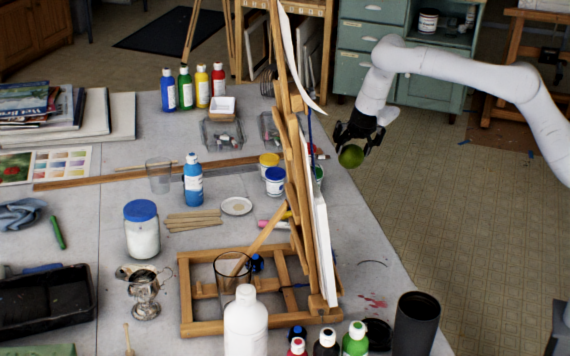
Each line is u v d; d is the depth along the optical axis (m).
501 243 2.905
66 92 2.320
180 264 1.593
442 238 2.927
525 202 3.191
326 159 2.090
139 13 5.499
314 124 2.296
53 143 2.121
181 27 5.214
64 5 4.637
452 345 2.378
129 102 2.373
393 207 3.127
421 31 3.732
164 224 1.772
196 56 4.708
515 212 3.115
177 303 1.511
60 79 4.307
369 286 1.577
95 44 4.863
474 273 2.726
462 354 2.342
